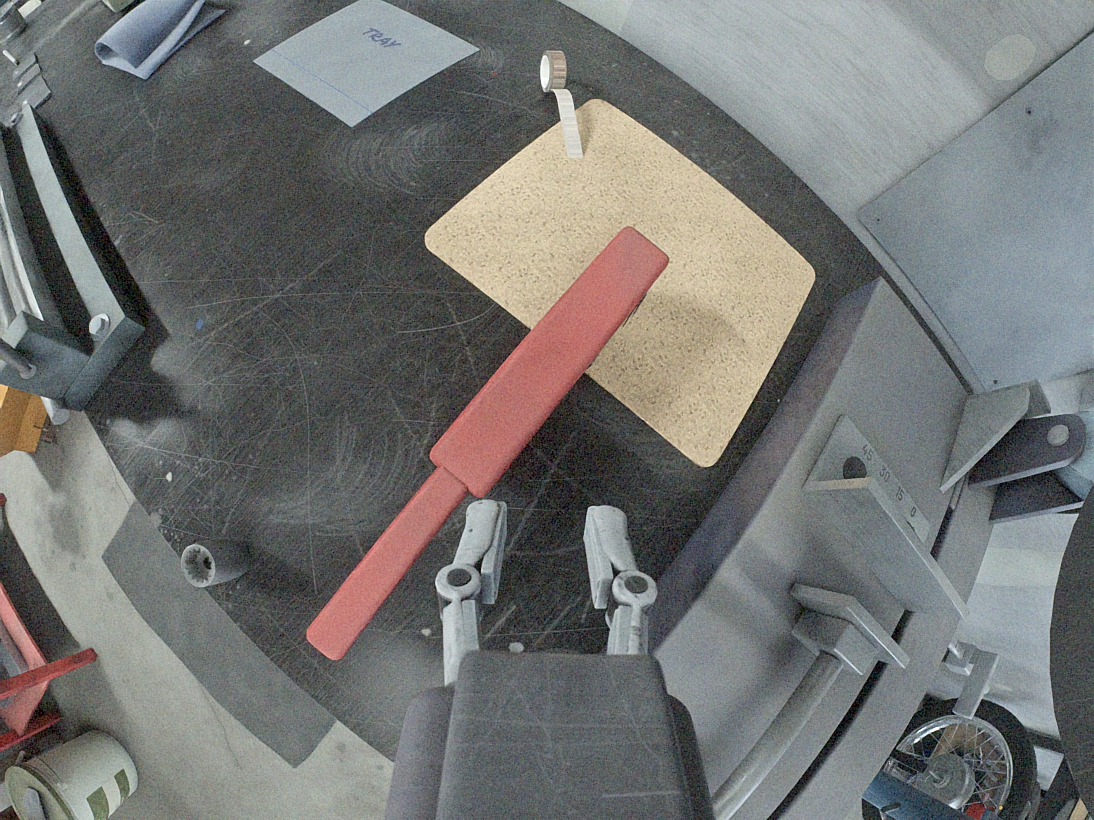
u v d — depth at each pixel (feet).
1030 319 1.012
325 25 1.179
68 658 2.293
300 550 0.883
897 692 0.824
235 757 2.829
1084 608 0.434
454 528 0.961
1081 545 0.515
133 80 0.997
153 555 3.071
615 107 1.299
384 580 0.709
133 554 3.019
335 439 0.947
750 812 0.701
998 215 0.904
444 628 0.341
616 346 1.104
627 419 1.085
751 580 0.808
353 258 1.036
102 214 0.903
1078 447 0.667
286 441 0.923
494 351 1.057
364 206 1.068
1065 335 0.916
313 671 0.829
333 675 0.837
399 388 0.998
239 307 0.955
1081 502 0.695
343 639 0.676
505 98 1.225
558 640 0.951
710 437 1.105
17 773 1.251
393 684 0.860
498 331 1.068
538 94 1.252
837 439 0.889
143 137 0.972
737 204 1.289
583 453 1.048
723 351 1.162
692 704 0.737
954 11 0.597
